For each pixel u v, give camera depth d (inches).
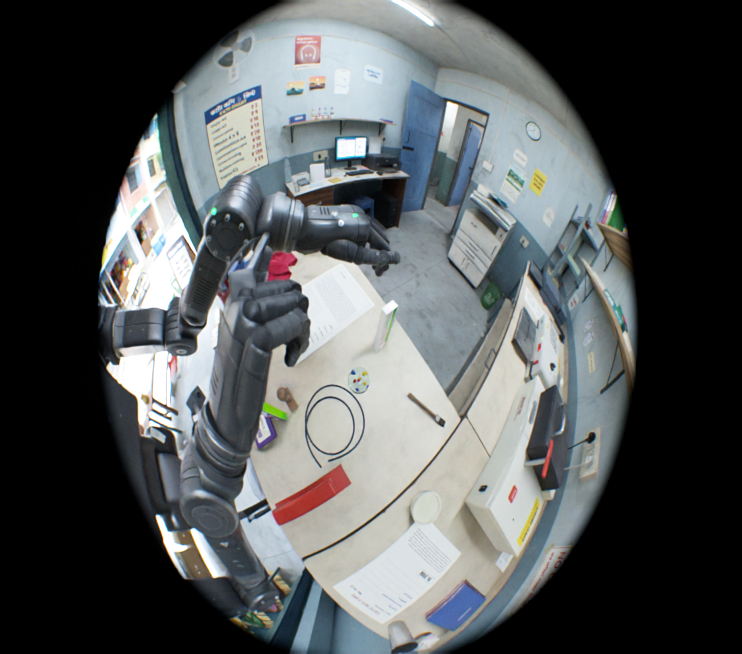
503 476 8.27
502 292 80.28
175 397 32.62
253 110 24.60
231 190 3.89
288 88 26.16
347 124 52.37
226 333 3.30
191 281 4.87
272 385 14.70
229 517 2.34
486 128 41.33
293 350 4.98
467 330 64.01
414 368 17.18
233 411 3.20
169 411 25.07
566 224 26.15
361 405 14.98
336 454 12.53
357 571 7.02
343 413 14.47
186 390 36.37
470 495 10.15
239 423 3.26
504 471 8.67
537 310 26.11
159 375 39.18
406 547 8.48
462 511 9.91
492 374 17.42
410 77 39.21
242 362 3.18
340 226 6.96
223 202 3.55
